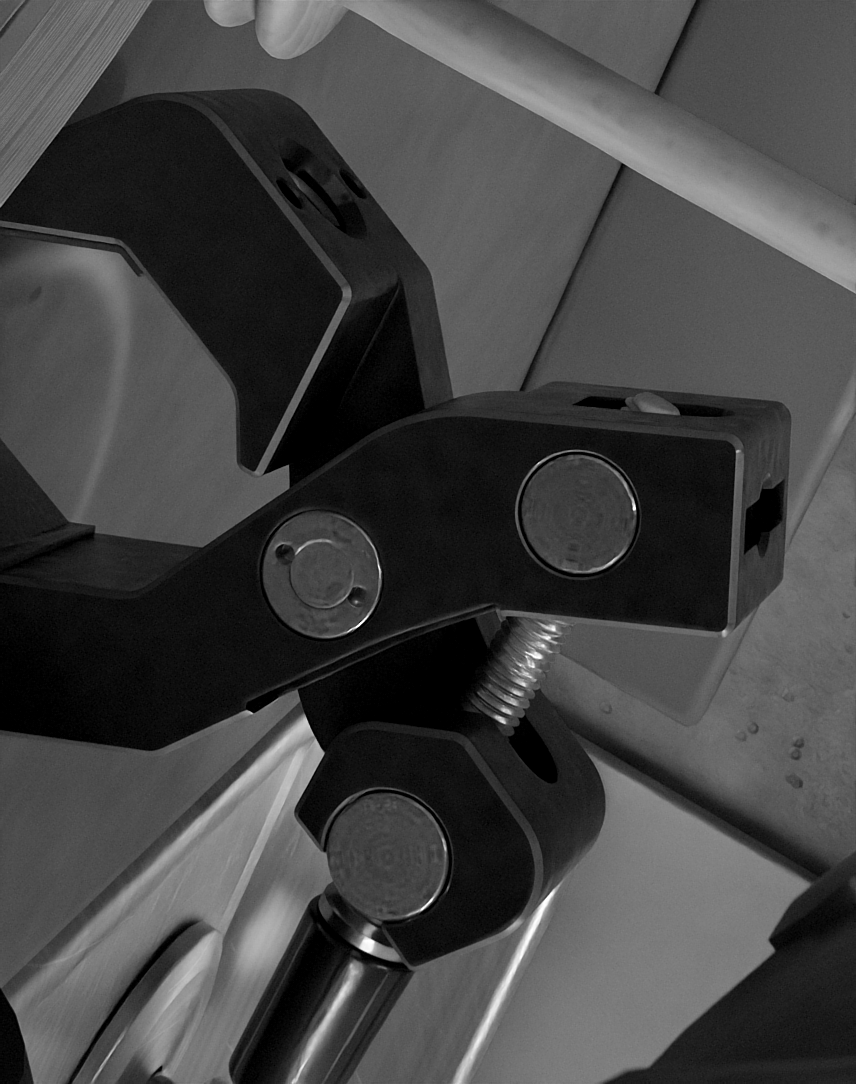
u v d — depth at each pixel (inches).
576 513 10.66
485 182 19.34
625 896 25.17
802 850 24.83
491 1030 25.31
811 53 22.38
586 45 20.06
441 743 10.79
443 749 10.79
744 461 10.56
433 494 10.78
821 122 22.47
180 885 23.46
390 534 10.82
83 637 11.10
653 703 23.95
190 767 19.82
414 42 10.75
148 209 11.02
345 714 11.49
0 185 6.62
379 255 11.39
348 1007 11.19
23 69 6.41
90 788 17.73
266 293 10.92
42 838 17.30
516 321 22.40
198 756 19.88
